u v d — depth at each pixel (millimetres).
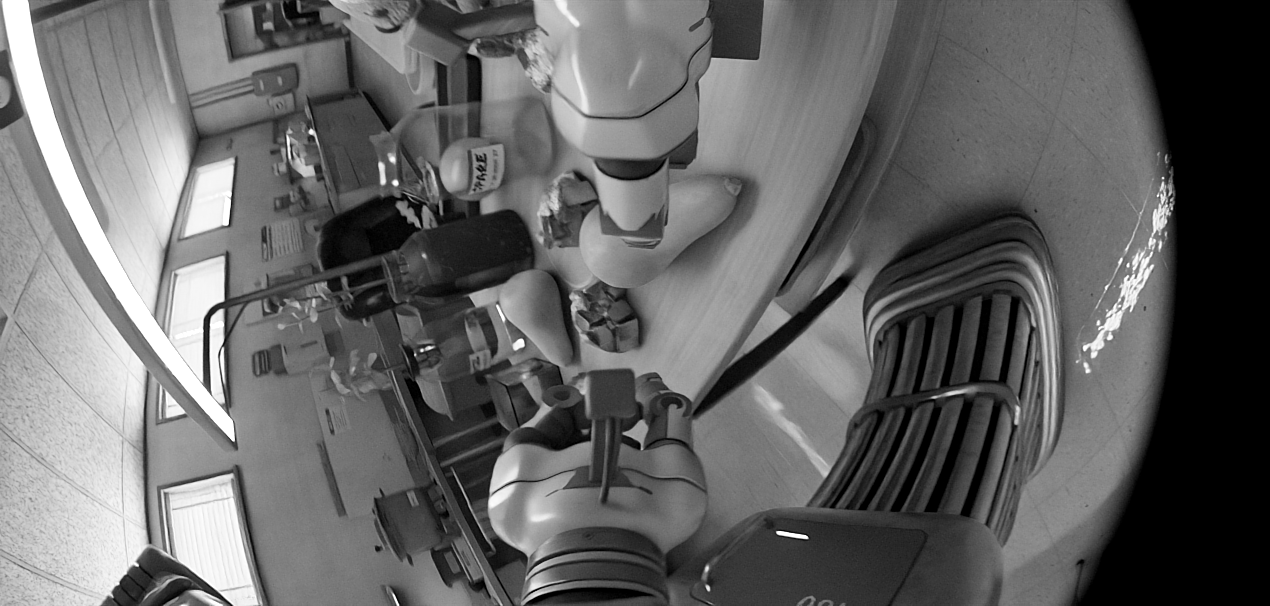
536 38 306
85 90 2151
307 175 5002
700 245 271
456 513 1666
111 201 2601
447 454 2486
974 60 355
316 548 1915
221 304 677
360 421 2611
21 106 158
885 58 421
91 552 1050
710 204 223
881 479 298
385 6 341
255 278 3571
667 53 104
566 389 237
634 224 161
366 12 344
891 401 375
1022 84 264
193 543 1778
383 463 2397
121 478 1685
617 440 150
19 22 136
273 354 2848
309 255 3855
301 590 1696
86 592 825
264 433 2446
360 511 2135
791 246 205
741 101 208
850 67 140
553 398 230
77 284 1877
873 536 188
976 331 313
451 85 593
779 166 198
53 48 1577
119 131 2854
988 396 227
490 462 2459
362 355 3033
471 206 619
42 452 1048
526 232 501
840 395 832
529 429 207
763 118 198
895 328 505
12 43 133
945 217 515
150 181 3578
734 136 221
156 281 3310
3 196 1140
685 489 157
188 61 5086
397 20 367
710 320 277
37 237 1469
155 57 3908
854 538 202
